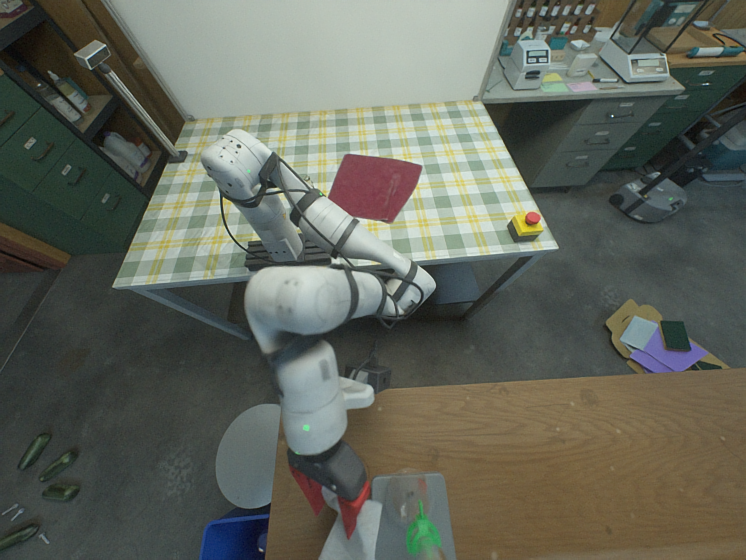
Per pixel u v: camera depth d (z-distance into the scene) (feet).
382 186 2.904
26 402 4.260
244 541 3.146
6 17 4.075
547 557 1.274
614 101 4.188
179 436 3.993
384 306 1.323
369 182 2.939
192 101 3.408
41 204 4.268
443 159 3.118
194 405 4.197
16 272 5.422
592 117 4.417
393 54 3.146
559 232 5.748
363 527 1.338
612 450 1.478
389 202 2.712
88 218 4.832
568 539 1.304
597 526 1.326
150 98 5.812
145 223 2.710
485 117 3.517
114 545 3.411
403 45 3.075
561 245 5.580
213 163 1.340
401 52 3.136
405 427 1.550
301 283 0.726
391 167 3.054
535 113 5.526
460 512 1.360
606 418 1.555
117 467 3.817
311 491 1.094
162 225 2.693
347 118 3.558
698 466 1.437
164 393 4.291
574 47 4.628
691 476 1.416
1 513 3.586
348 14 2.784
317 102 3.565
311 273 0.763
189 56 2.981
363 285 1.079
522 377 4.320
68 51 4.986
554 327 4.719
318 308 0.737
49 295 5.202
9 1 4.042
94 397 4.279
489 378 4.321
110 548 3.398
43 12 4.388
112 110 5.519
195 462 3.830
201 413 4.140
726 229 5.713
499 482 1.418
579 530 1.319
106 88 5.408
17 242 4.807
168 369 4.475
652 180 5.284
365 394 1.055
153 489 3.686
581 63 4.019
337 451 0.970
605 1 4.758
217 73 3.155
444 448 1.496
